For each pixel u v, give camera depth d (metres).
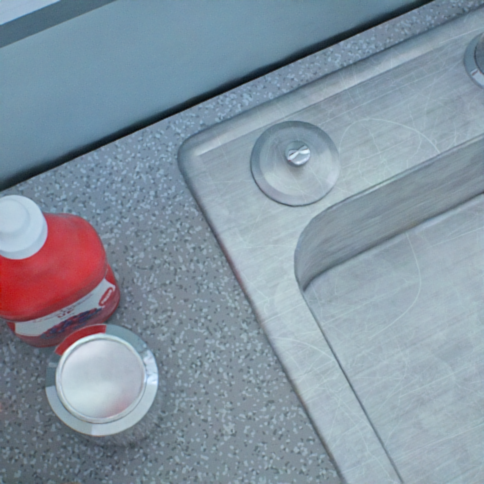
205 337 0.705
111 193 0.727
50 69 0.620
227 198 0.732
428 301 0.904
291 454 0.688
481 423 0.878
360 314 0.895
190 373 0.697
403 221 0.882
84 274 0.571
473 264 0.918
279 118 0.753
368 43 0.780
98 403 0.569
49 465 0.671
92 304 0.642
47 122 0.688
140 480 0.674
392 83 0.770
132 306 0.706
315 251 0.817
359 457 0.690
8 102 0.633
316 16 0.748
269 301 0.713
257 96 0.759
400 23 0.788
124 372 0.575
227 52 0.729
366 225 0.831
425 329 0.896
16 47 0.576
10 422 0.676
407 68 0.775
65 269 0.555
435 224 0.925
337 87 0.764
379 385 0.879
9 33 0.558
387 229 0.879
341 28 0.794
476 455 0.870
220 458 0.683
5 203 0.487
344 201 0.742
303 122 0.749
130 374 0.574
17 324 0.628
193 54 0.703
